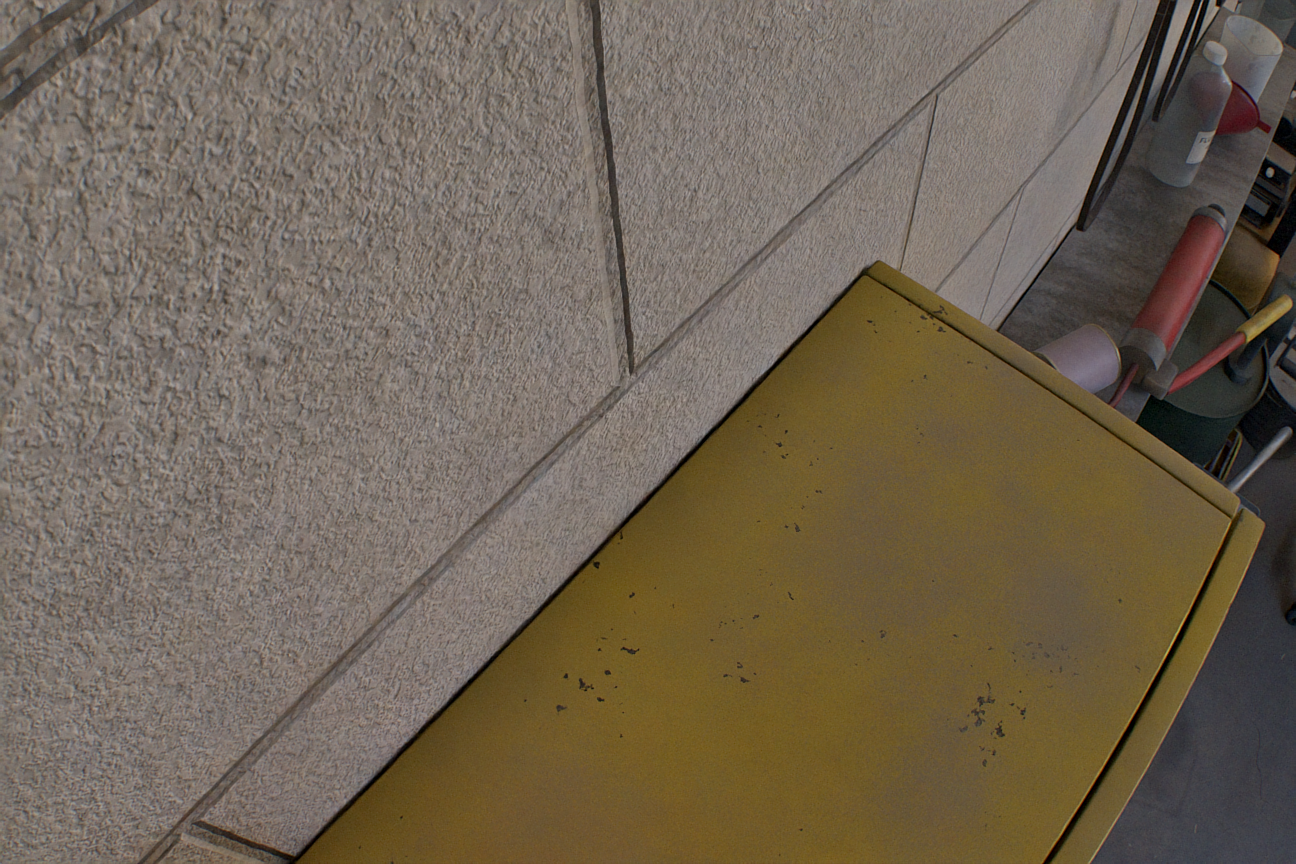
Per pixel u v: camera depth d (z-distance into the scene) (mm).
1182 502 458
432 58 207
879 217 521
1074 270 1128
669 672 426
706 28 287
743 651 430
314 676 317
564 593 448
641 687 422
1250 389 1628
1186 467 469
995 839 375
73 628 206
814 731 408
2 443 163
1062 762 391
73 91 137
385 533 306
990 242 798
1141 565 441
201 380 205
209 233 184
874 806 388
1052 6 573
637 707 417
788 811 389
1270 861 1731
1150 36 725
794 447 486
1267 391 2178
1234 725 1928
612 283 334
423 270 250
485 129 237
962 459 478
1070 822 387
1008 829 377
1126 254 1143
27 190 140
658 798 395
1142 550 445
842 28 358
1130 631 423
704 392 459
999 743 399
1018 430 486
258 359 217
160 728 256
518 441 344
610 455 414
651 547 459
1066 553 447
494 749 408
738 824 387
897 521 461
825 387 504
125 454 195
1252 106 1183
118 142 152
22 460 169
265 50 169
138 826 270
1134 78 761
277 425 236
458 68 216
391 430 278
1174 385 988
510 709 418
